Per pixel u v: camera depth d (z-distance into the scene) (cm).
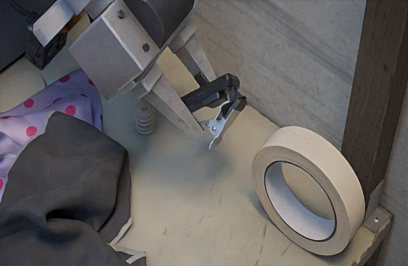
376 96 56.4
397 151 64.1
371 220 67.4
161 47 57.1
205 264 65.1
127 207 67.7
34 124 74.5
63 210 64.7
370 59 54.8
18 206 61.8
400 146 63.4
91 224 66.5
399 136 62.9
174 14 56.8
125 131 74.9
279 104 73.9
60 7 60.9
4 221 62.4
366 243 66.2
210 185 70.5
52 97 77.6
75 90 76.9
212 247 66.2
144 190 70.2
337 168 58.2
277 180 65.7
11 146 72.8
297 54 67.7
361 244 66.1
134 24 56.3
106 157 68.3
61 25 61.0
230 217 68.2
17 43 79.8
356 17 59.5
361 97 57.8
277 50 69.6
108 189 65.6
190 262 65.2
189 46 62.6
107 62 57.3
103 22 54.8
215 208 68.8
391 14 50.9
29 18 68.5
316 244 63.9
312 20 63.7
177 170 71.7
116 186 67.0
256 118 75.8
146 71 58.5
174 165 72.1
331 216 68.1
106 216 66.5
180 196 69.7
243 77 76.2
